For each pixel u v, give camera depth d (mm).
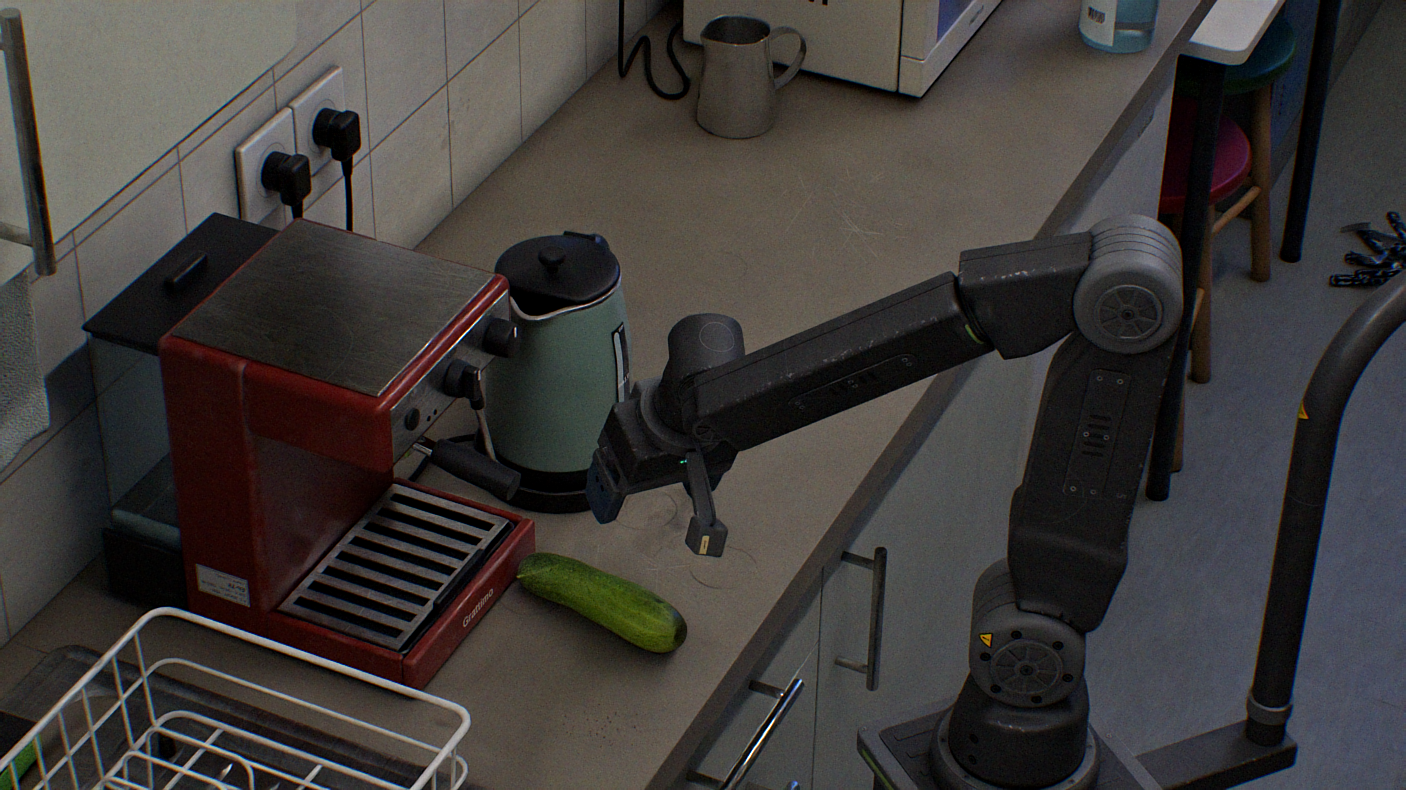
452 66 2829
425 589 2357
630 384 2507
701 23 3164
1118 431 2013
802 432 2616
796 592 2465
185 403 2233
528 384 2452
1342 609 3830
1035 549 2078
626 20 3193
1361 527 3975
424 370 2194
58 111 1678
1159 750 2294
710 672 2345
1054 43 3226
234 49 1841
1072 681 2129
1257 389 4241
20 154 1592
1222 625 3799
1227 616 3814
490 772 2244
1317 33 4293
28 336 2147
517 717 2296
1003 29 3251
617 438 2163
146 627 2379
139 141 1767
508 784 2233
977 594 2172
